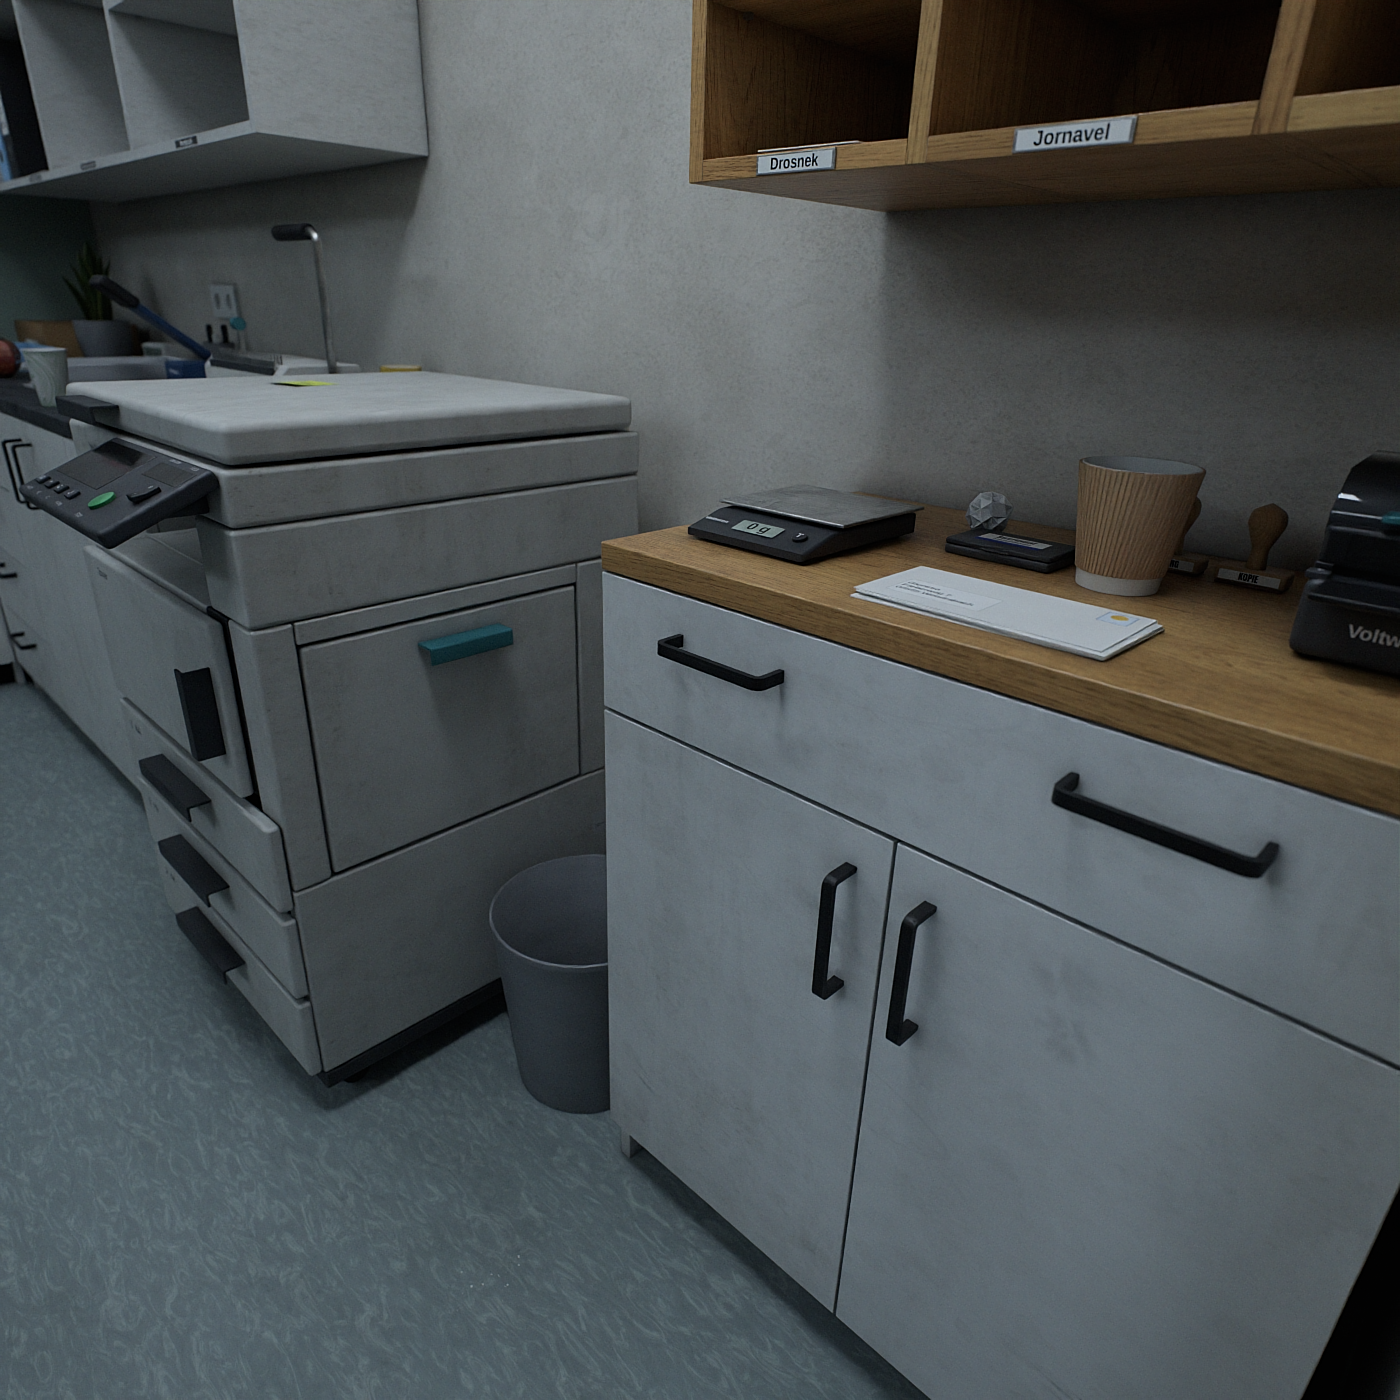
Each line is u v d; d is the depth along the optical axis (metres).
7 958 1.704
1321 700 0.622
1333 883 0.573
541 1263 1.192
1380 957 0.566
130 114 1.889
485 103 1.602
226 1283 1.158
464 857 1.426
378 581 1.187
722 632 0.888
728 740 0.923
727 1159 1.126
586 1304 1.145
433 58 1.665
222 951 1.450
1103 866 0.677
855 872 0.849
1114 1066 0.716
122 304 2.032
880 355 1.204
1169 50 0.891
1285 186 0.825
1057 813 0.692
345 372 1.786
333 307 2.151
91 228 3.132
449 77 1.649
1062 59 0.847
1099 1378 0.810
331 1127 1.378
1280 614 0.800
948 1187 0.876
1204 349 0.947
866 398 1.235
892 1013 0.816
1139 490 0.791
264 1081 1.455
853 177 0.846
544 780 1.498
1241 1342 0.703
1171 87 0.898
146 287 2.934
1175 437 0.987
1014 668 0.684
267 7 1.495
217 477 1.026
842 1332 1.122
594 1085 1.384
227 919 1.436
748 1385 1.065
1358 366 0.863
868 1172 0.951
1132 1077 0.707
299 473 1.075
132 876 1.950
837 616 0.786
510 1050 1.528
